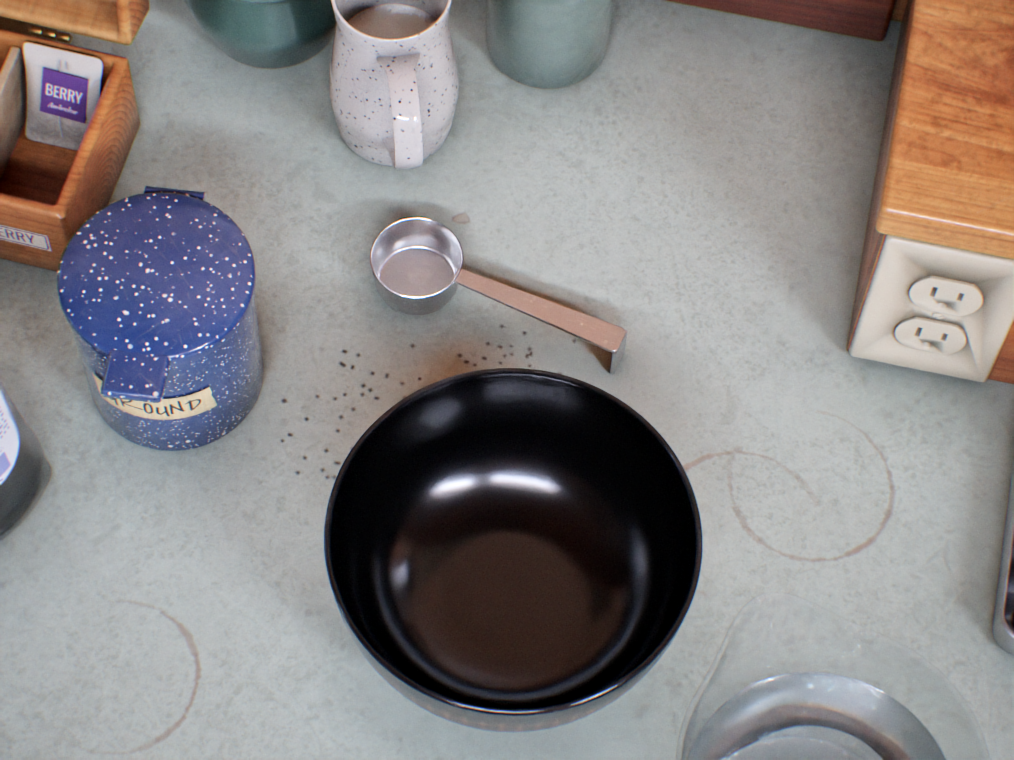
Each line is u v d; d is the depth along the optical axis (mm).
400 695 1077
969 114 1065
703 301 1182
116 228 1071
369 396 1151
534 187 1212
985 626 1102
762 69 1251
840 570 1114
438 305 1167
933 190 1045
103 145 1164
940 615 1104
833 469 1139
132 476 1126
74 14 1175
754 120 1235
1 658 1080
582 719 1074
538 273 1187
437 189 1209
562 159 1220
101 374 1079
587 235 1199
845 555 1117
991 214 1040
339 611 1006
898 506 1130
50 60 1172
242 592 1099
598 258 1192
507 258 1191
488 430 1085
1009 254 1049
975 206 1042
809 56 1256
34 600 1095
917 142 1057
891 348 1147
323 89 1237
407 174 1213
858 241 1202
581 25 1192
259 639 1088
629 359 1165
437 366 1160
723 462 1139
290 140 1221
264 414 1144
